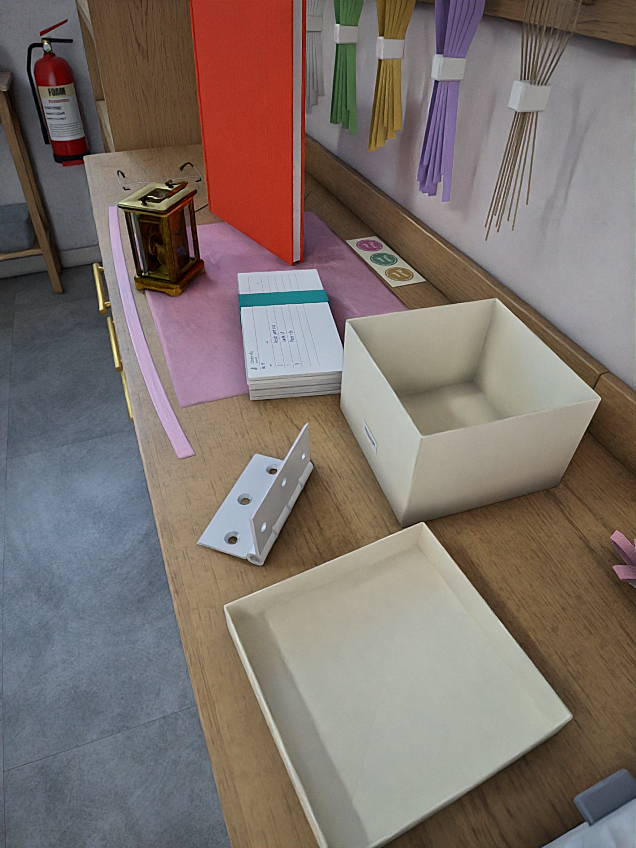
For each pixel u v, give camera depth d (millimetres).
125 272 713
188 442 484
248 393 537
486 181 586
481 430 371
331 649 348
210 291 682
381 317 468
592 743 310
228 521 418
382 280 718
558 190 495
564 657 349
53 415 1810
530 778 296
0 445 1699
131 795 1017
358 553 377
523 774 297
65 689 1160
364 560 388
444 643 353
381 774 295
